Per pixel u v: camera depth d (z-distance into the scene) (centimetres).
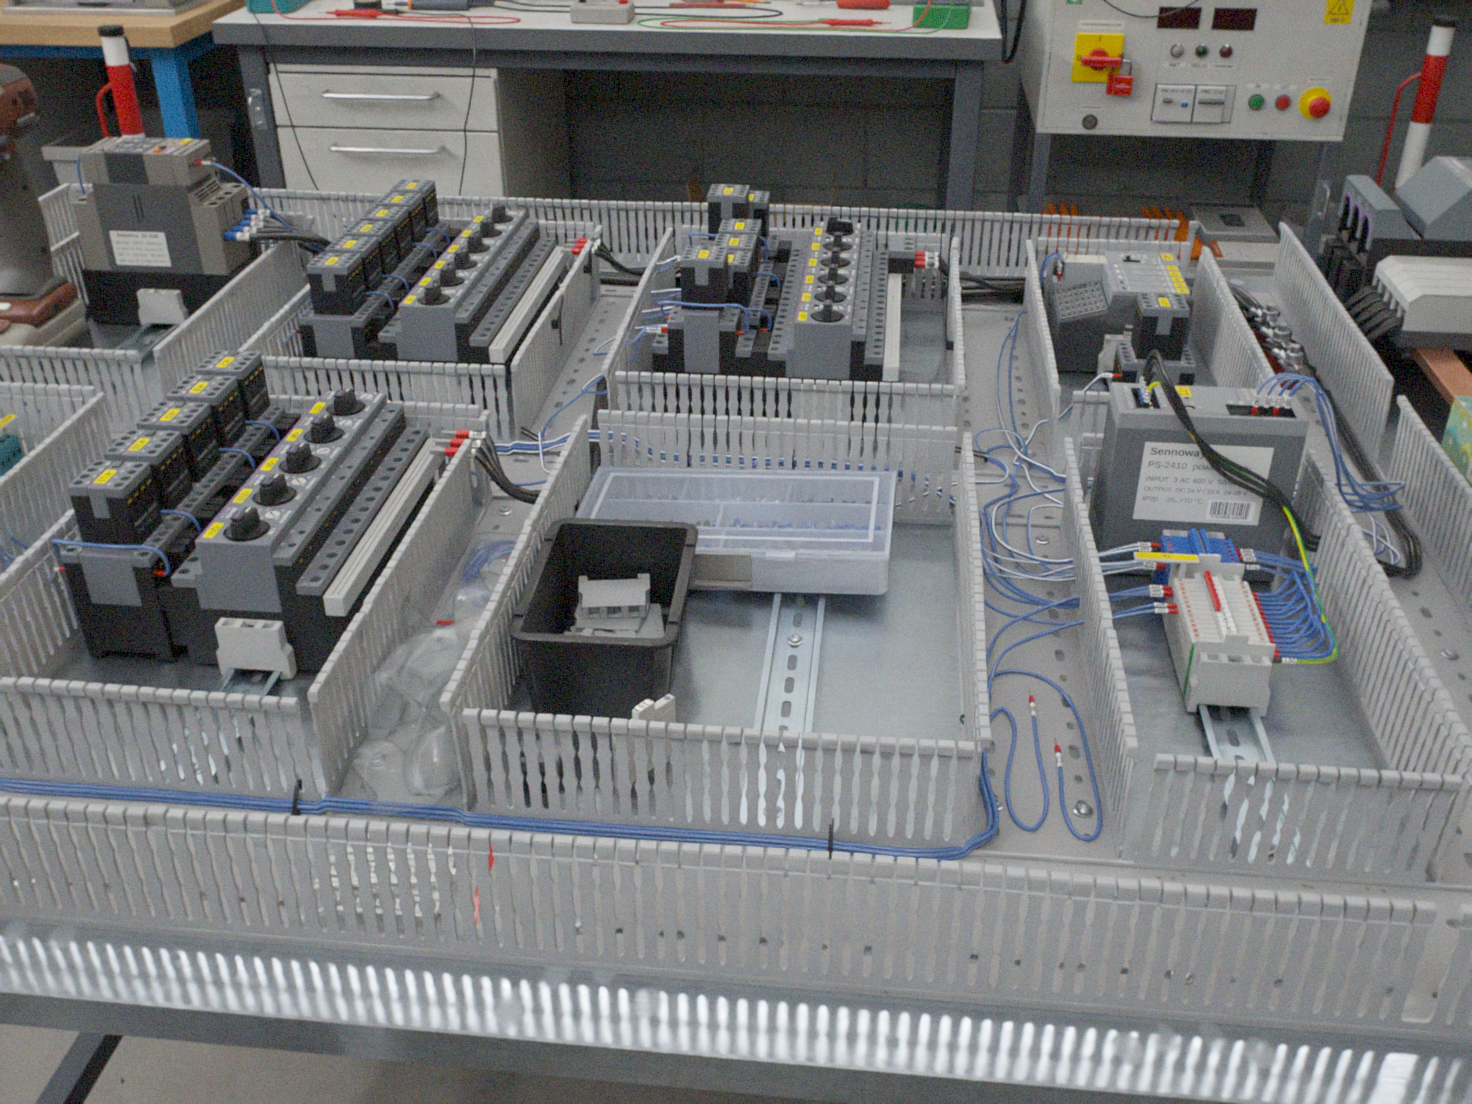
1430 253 130.5
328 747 79.6
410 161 284.1
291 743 85.3
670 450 107.4
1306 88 266.6
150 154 133.6
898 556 104.0
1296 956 64.5
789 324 125.0
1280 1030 66.7
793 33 260.8
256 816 67.8
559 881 67.3
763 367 120.4
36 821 68.9
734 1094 168.0
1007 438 120.3
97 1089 168.5
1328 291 128.5
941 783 74.2
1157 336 113.9
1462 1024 65.5
